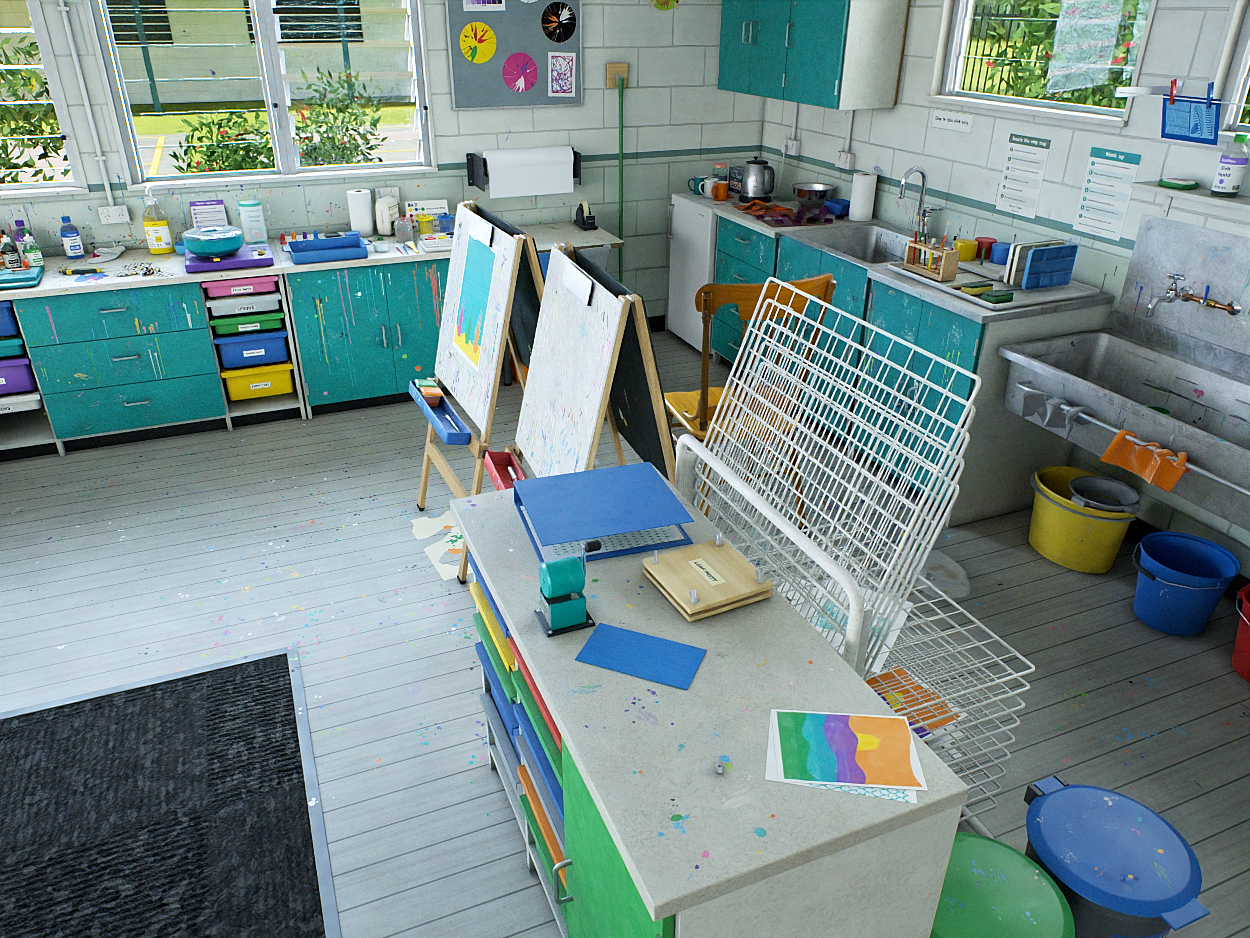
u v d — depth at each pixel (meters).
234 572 3.197
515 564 1.779
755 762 1.318
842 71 3.999
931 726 2.012
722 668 1.504
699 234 4.904
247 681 2.686
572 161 4.711
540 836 1.882
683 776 1.294
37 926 1.973
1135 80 3.068
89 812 2.251
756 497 1.818
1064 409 2.891
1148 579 2.884
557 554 1.805
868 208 4.369
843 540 3.402
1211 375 2.942
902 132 4.174
